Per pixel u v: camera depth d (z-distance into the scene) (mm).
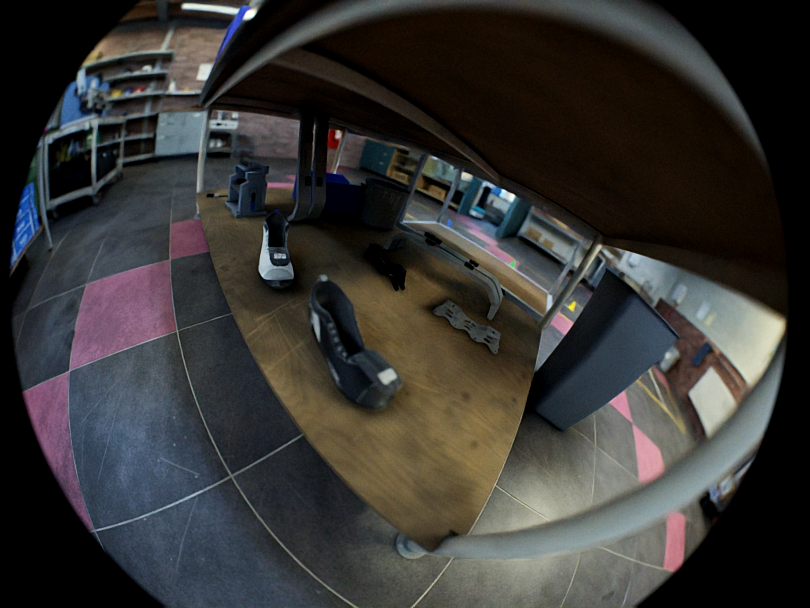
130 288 483
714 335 1226
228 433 380
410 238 1010
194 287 668
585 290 3912
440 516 269
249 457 361
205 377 455
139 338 398
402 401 461
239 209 852
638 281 3898
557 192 625
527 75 132
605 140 153
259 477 335
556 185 539
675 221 156
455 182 1820
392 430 396
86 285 323
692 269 146
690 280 2393
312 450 444
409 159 5468
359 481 293
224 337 583
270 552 203
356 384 400
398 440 382
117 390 249
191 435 321
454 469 356
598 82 79
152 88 980
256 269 635
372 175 5410
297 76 332
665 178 111
